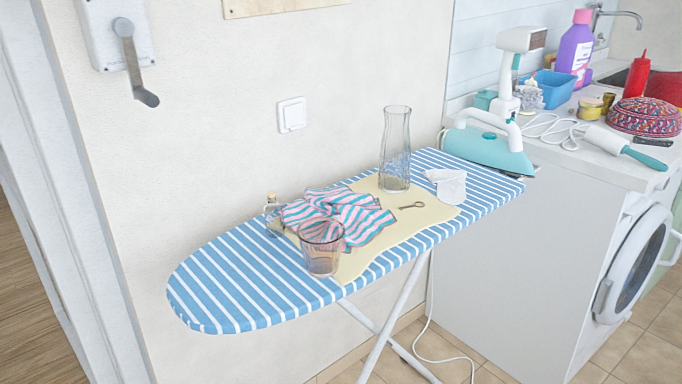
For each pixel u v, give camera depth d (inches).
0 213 109.62
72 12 30.73
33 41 33.19
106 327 45.50
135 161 37.18
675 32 78.46
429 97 58.48
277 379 59.73
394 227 39.74
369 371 49.90
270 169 46.33
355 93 49.99
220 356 51.51
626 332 74.53
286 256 36.44
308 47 43.87
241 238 38.69
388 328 49.36
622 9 83.34
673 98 59.88
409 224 40.10
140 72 31.83
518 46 52.74
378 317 70.18
